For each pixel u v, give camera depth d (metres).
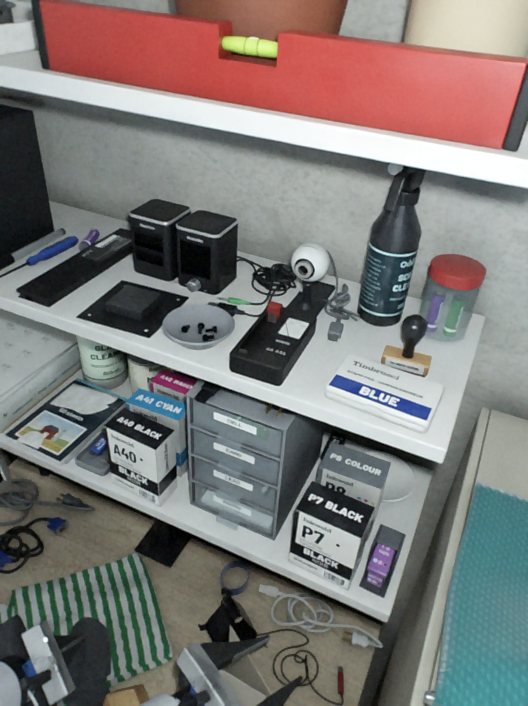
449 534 0.605
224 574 1.182
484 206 0.646
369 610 0.699
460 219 0.664
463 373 0.615
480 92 0.371
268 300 0.715
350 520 0.666
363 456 0.749
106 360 0.947
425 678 0.477
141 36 0.450
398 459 0.860
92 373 0.962
